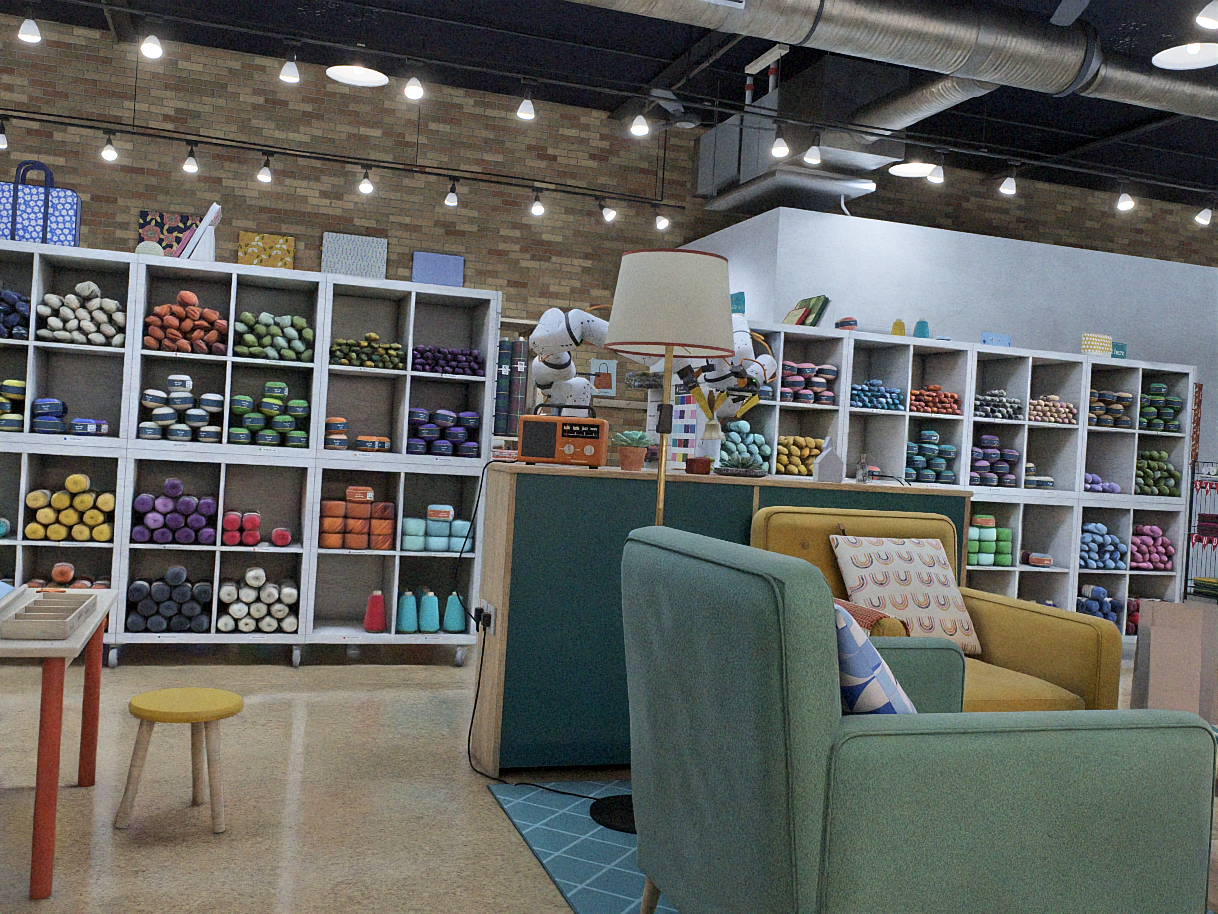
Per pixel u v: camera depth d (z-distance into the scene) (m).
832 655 1.600
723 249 9.784
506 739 3.283
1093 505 5.995
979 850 1.652
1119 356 6.567
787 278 8.825
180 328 4.497
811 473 5.486
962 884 1.645
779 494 3.543
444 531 4.823
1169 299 10.021
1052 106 9.736
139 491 4.767
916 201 11.749
